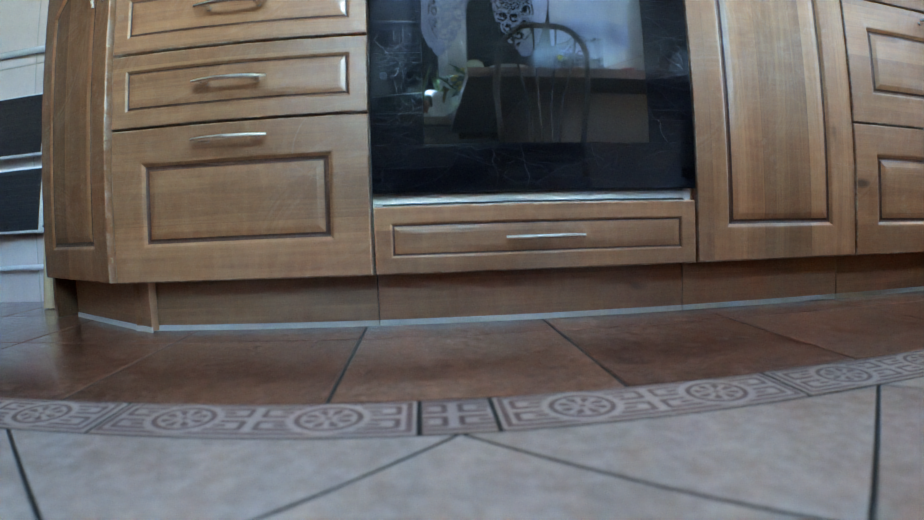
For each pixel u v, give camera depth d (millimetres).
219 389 620
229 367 724
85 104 956
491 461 420
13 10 1387
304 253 943
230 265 936
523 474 394
